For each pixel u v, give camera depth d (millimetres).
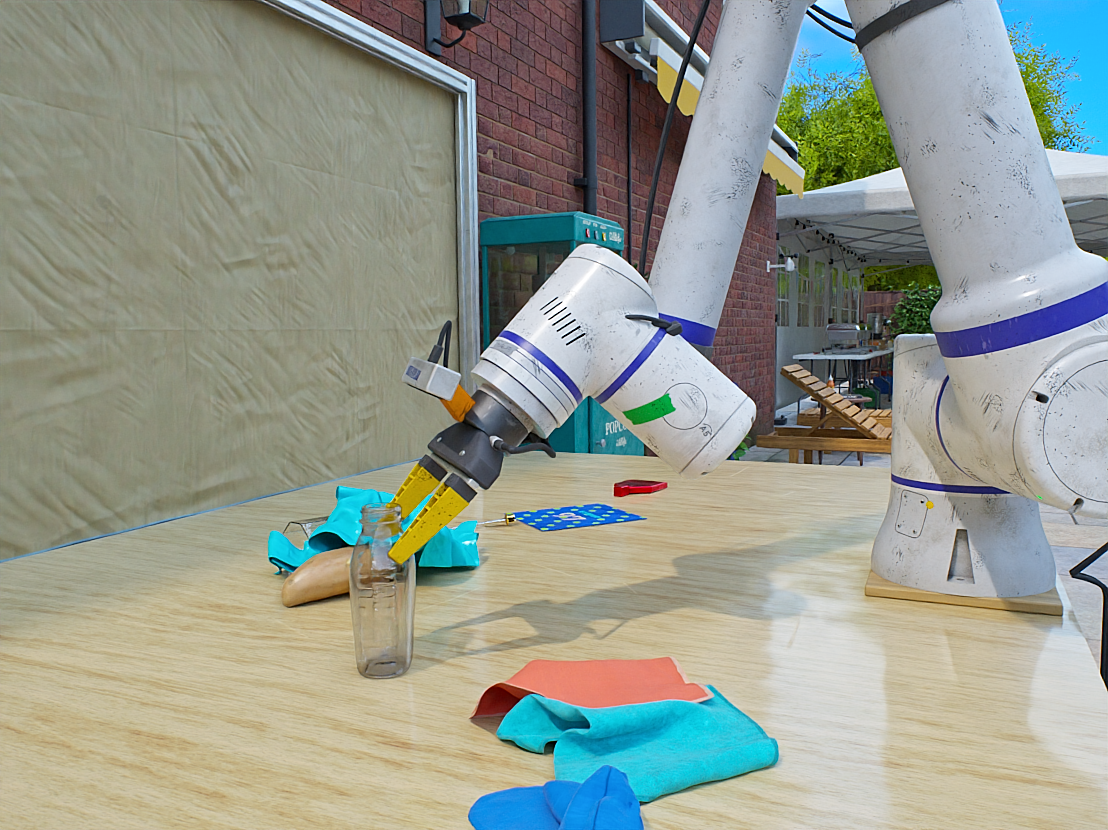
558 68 4140
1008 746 648
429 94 2172
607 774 544
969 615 945
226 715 717
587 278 812
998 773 609
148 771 626
